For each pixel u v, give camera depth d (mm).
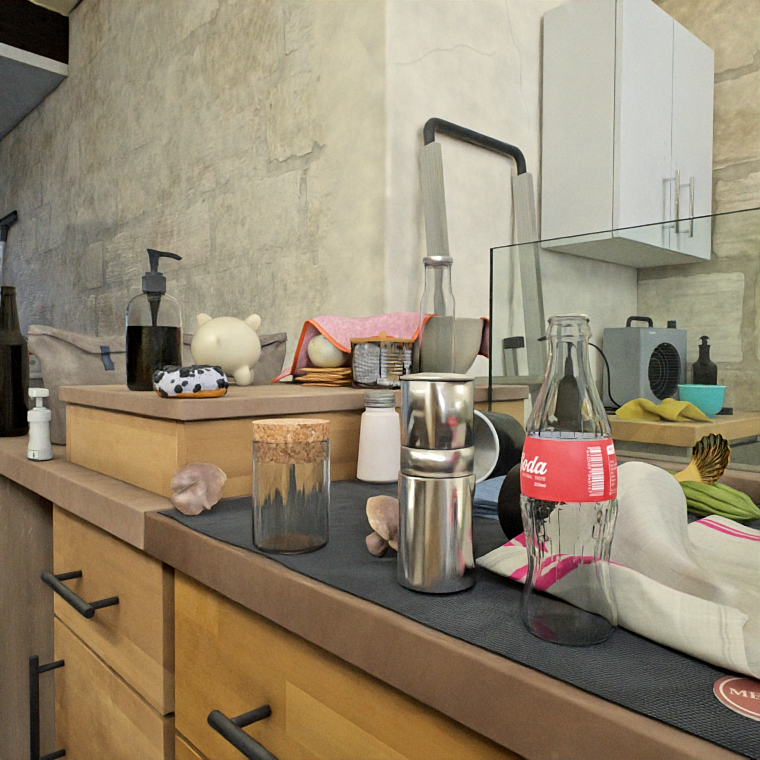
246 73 1874
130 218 2500
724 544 532
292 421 520
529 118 1788
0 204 3964
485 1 1649
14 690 1316
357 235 1517
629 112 1664
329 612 429
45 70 2932
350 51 1526
